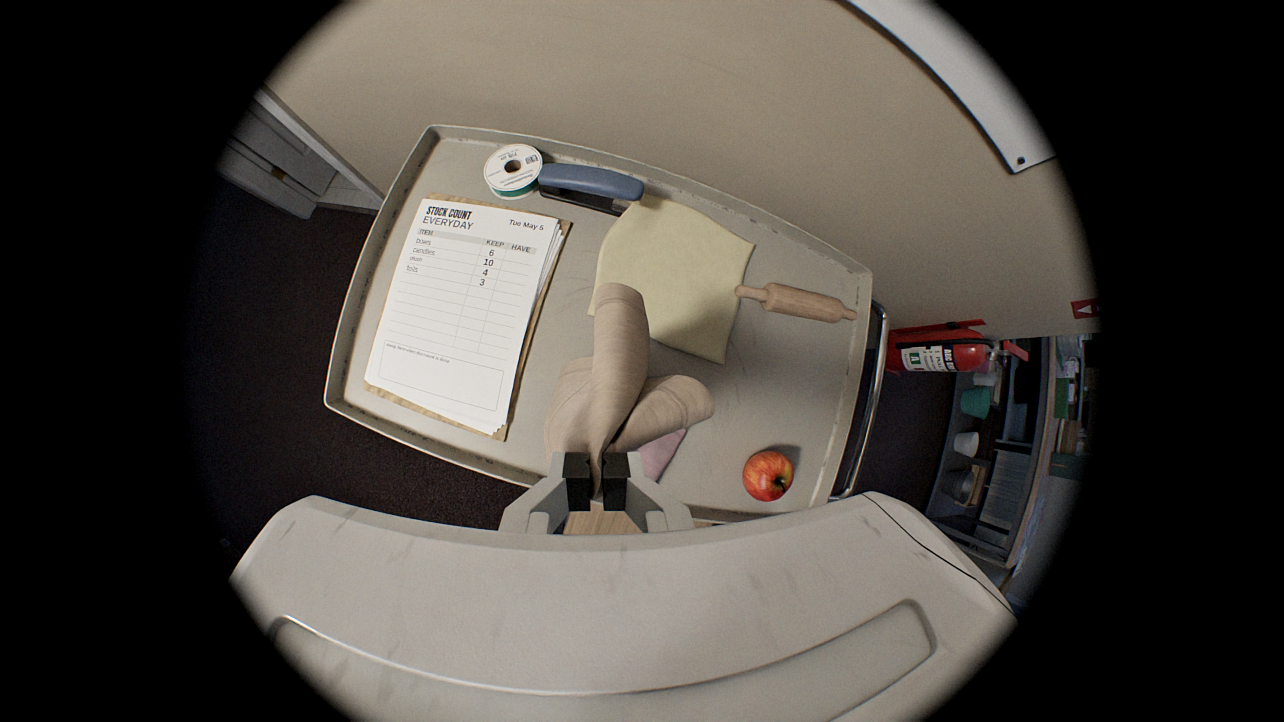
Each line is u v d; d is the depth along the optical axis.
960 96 0.114
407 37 0.183
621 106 0.314
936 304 0.484
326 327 0.998
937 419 1.565
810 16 0.131
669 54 0.221
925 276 0.420
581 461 0.105
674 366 0.396
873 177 0.285
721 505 0.402
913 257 0.391
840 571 0.051
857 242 0.434
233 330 0.840
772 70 0.205
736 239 0.411
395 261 0.339
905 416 1.490
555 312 0.375
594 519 0.549
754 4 0.139
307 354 0.972
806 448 0.427
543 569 0.053
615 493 0.100
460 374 0.343
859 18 0.110
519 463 0.362
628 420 0.133
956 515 1.457
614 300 0.196
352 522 0.050
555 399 0.272
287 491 0.901
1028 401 1.657
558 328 0.375
